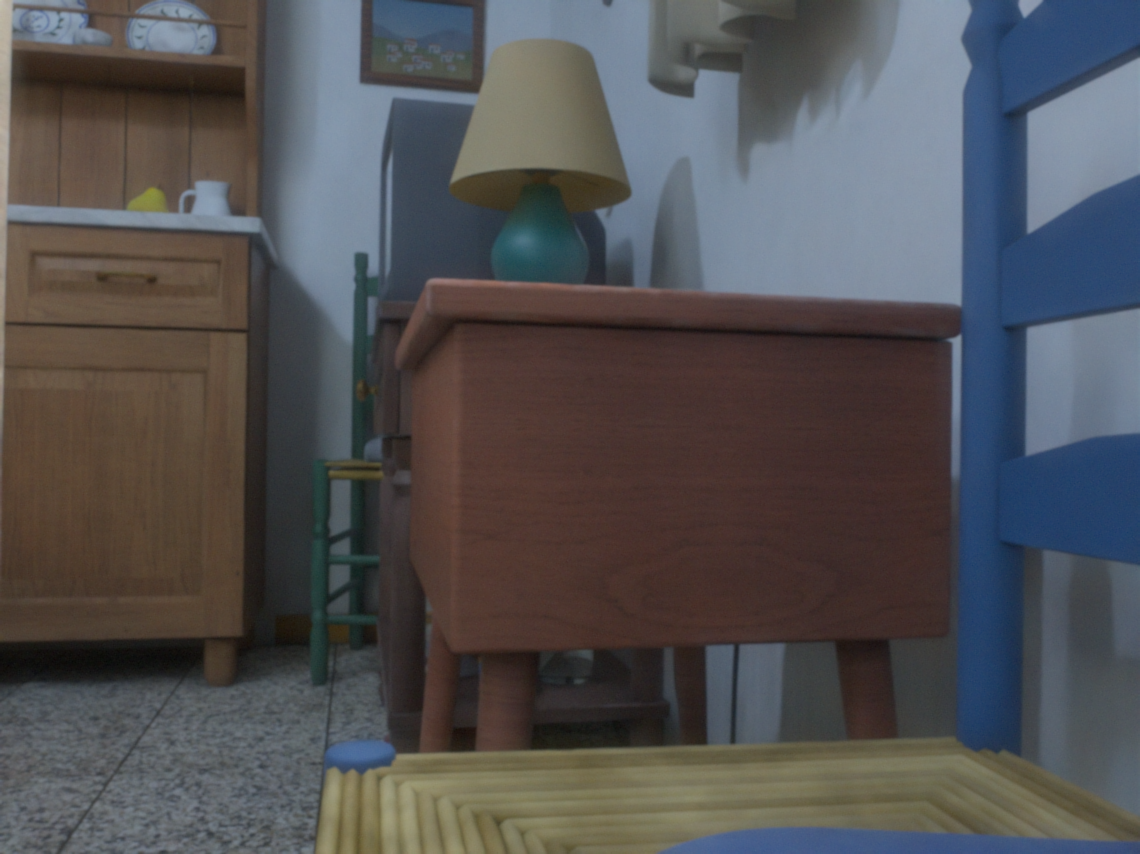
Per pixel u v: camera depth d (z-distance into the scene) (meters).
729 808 0.469
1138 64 0.613
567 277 1.344
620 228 1.850
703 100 1.404
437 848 0.412
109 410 1.928
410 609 1.244
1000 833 0.442
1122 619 0.620
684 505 0.571
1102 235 0.469
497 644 0.548
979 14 0.554
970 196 0.557
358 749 0.510
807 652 1.059
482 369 0.547
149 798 1.379
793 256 1.106
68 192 2.308
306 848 1.222
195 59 2.186
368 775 0.493
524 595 0.551
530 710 0.579
